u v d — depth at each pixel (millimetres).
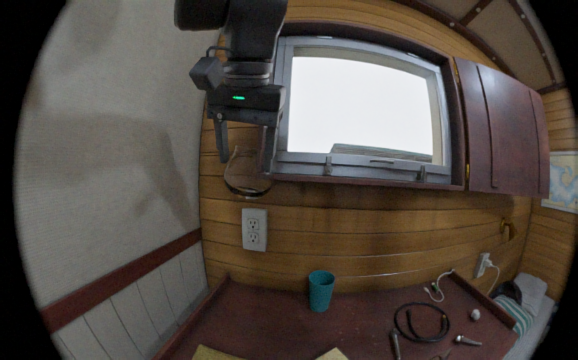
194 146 454
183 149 402
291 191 465
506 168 241
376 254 454
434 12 323
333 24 363
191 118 420
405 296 395
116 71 134
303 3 421
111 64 115
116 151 182
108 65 109
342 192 453
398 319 309
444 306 288
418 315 299
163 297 282
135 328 156
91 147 119
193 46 342
